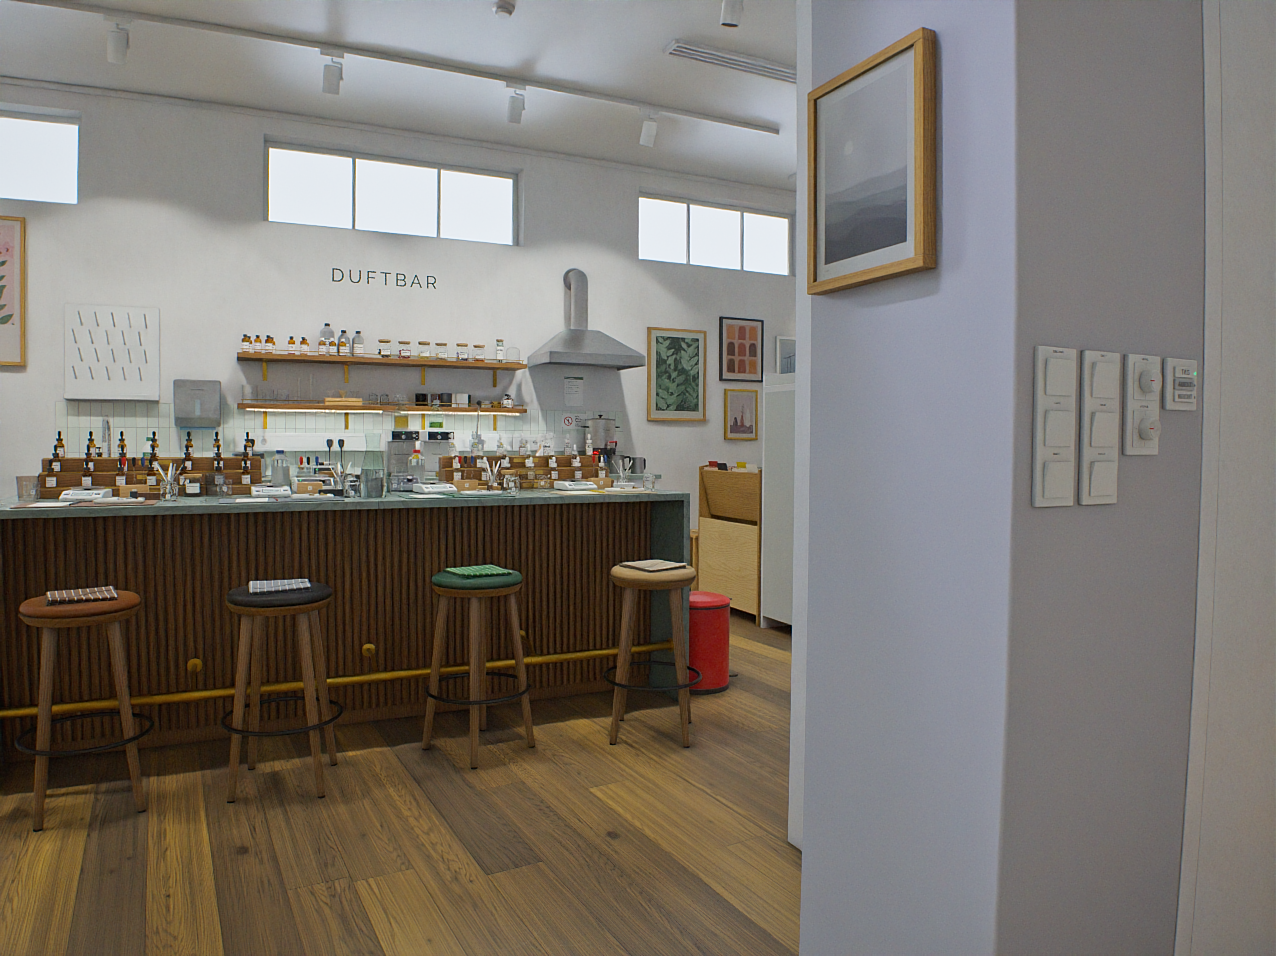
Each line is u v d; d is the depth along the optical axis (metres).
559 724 3.352
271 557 3.163
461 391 5.687
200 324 4.978
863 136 1.351
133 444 4.838
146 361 4.831
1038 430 1.130
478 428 5.738
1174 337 1.274
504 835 2.387
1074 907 1.224
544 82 4.738
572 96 4.854
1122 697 1.250
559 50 4.339
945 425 1.234
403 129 5.450
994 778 1.156
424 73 4.607
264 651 3.163
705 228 6.636
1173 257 1.267
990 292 1.155
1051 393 1.134
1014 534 1.130
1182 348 1.284
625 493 3.485
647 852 2.293
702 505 5.797
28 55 4.244
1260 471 1.396
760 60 4.417
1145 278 1.237
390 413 5.478
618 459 5.611
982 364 1.170
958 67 1.194
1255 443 1.386
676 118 5.273
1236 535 1.370
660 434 6.355
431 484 3.488
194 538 3.046
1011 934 1.164
